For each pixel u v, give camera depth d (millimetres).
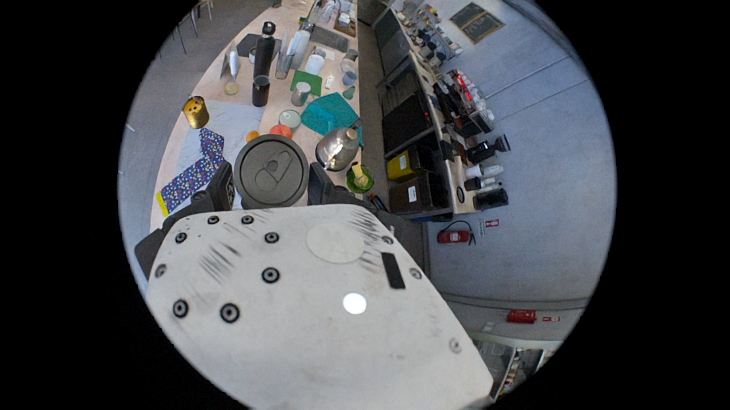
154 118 624
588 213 577
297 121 546
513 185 1350
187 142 319
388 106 2215
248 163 96
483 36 1442
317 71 669
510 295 1122
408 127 1824
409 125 1811
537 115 1064
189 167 317
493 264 1408
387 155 2120
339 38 936
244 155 92
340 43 981
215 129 388
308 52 695
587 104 496
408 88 1871
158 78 581
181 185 293
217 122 394
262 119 499
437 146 1977
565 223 793
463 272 1713
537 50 835
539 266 945
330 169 599
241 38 469
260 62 410
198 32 850
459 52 1838
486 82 1568
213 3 892
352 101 775
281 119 511
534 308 753
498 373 735
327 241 52
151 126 606
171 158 278
